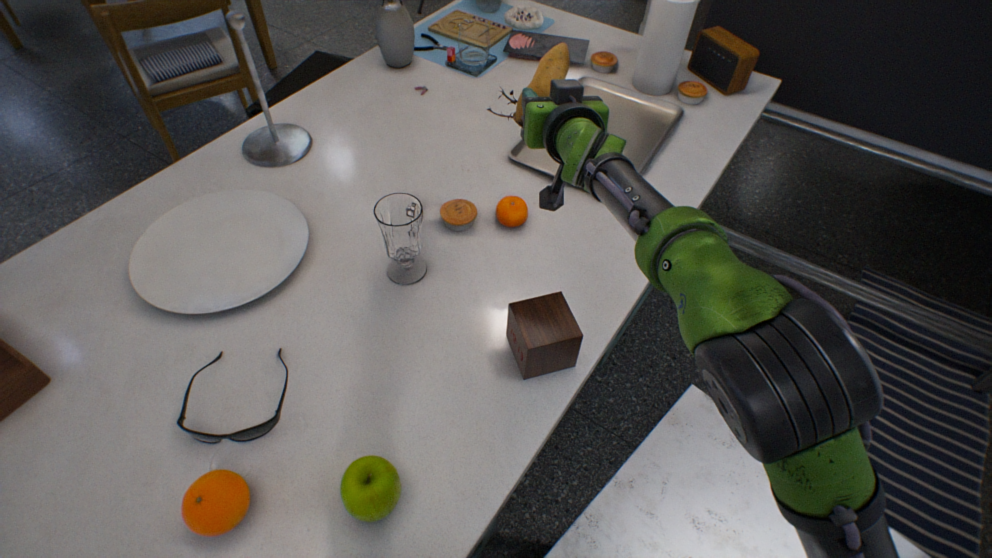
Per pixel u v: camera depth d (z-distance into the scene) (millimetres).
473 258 1001
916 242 2338
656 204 419
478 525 705
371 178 1138
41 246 997
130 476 735
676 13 1208
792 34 1485
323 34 3395
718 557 671
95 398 807
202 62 2243
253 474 740
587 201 1107
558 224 1062
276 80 3047
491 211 1082
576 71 1429
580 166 540
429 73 1407
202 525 643
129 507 710
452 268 984
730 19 1548
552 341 786
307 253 1000
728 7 1531
